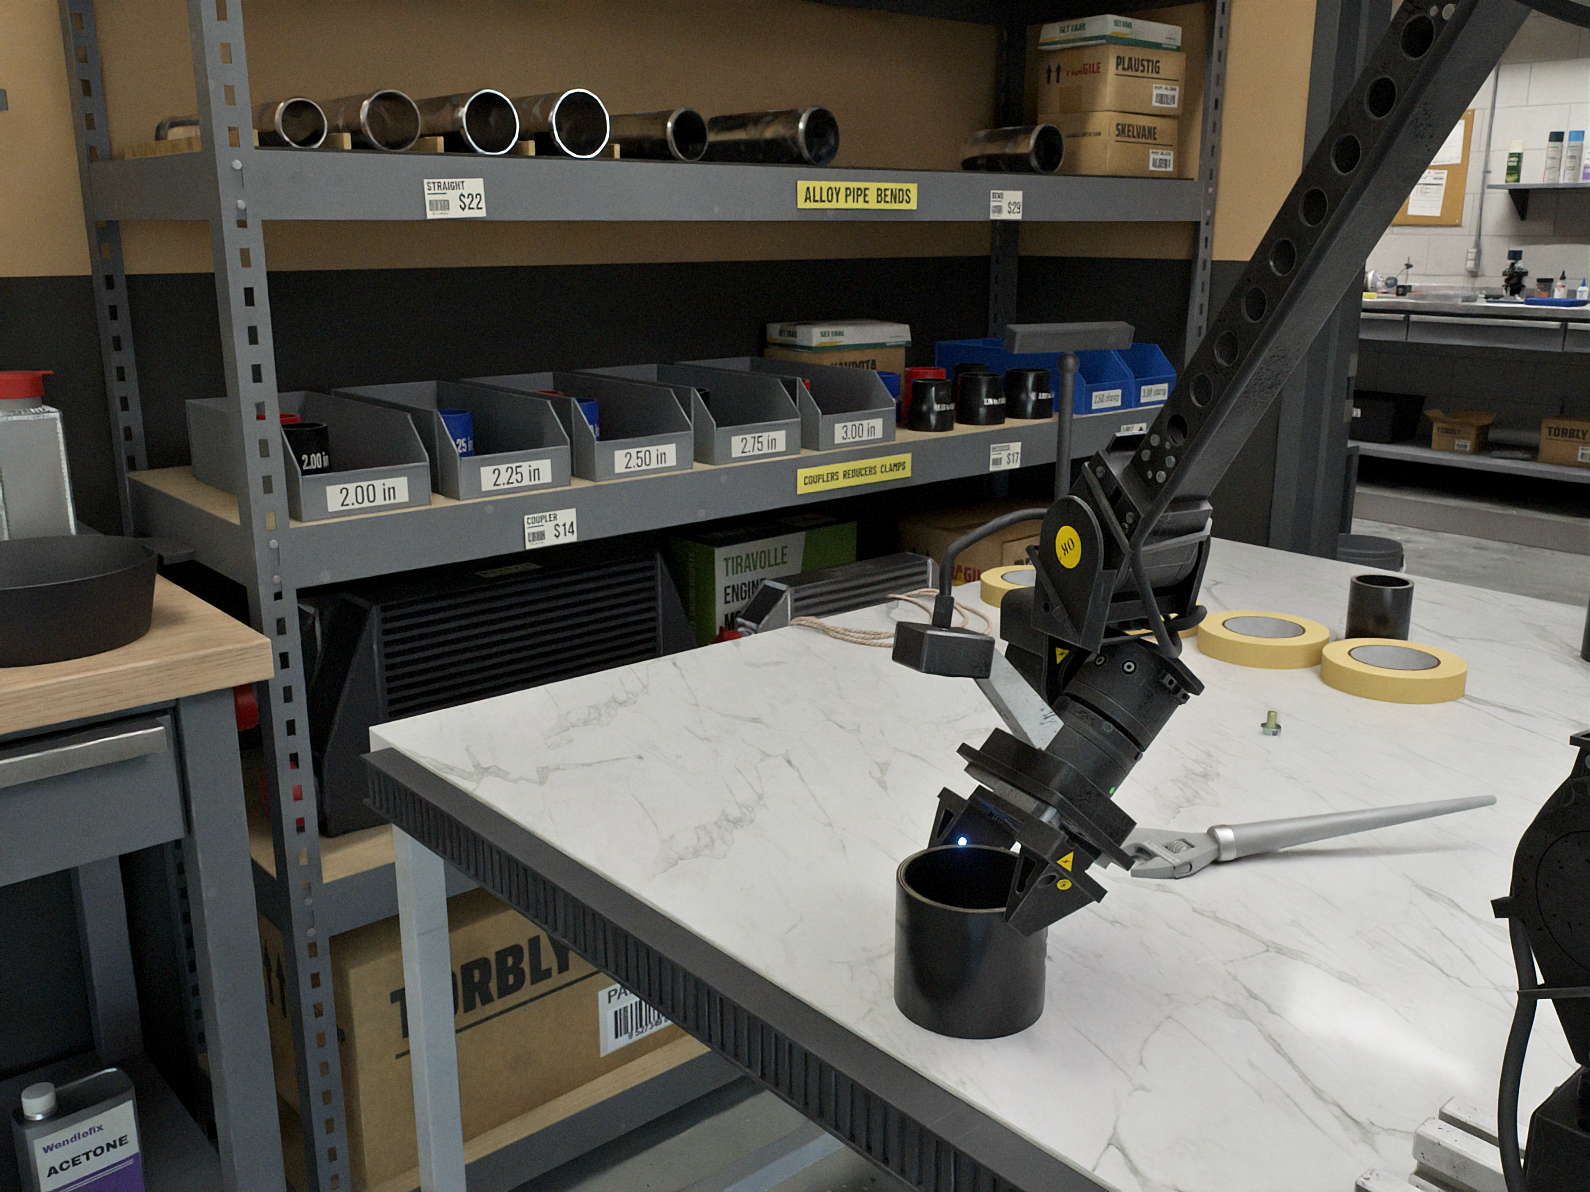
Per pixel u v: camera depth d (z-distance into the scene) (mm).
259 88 1837
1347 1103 710
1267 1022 782
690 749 1187
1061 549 774
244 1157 1445
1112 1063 744
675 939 879
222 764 1350
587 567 1877
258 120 1467
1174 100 2358
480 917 1785
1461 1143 616
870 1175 1946
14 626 1225
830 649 1465
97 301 1738
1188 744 1199
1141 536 717
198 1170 1651
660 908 915
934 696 1320
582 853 991
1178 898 926
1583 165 6472
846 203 1881
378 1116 1726
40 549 1406
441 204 1509
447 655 1750
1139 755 783
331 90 1898
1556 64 6665
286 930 1582
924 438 2087
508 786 1109
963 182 2024
